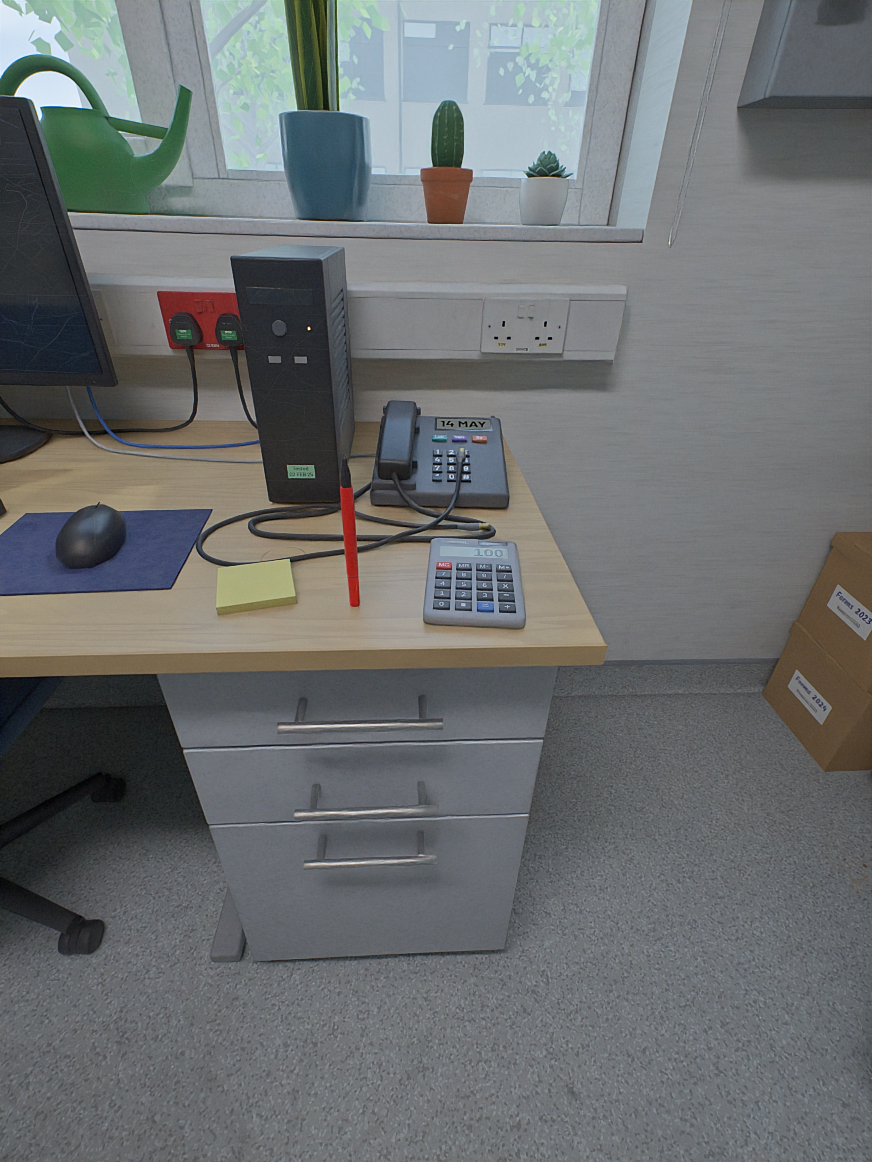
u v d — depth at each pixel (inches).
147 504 29.20
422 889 31.85
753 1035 34.80
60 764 50.64
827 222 36.75
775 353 41.14
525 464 44.97
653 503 47.52
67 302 30.38
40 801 47.46
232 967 37.24
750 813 47.68
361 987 36.38
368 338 37.16
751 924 40.18
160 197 40.43
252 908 32.04
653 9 35.34
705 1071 33.29
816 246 37.47
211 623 20.73
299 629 20.51
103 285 34.79
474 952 38.20
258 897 31.42
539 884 42.15
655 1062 33.56
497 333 37.03
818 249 37.57
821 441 45.16
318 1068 32.99
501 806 27.84
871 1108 32.24
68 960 37.53
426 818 28.16
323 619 21.06
